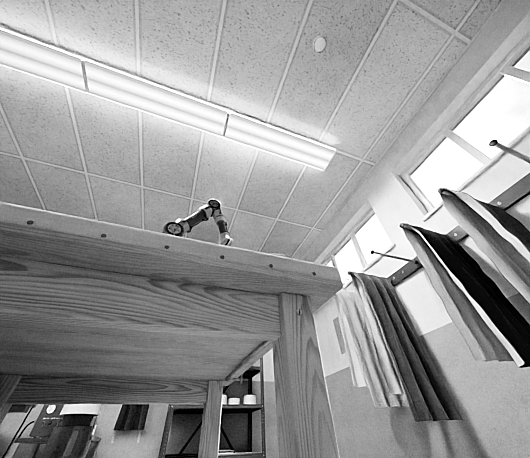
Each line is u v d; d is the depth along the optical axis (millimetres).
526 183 1405
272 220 3400
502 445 1291
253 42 1895
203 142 2494
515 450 1241
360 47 1947
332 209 3288
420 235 1576
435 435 1608
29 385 1006
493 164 1618
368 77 2111
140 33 1826
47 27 1778
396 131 2492
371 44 1933
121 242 427
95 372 1026
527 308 1310
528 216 1387
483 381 1425
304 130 2443
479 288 1265
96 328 671
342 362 2623
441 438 1571
